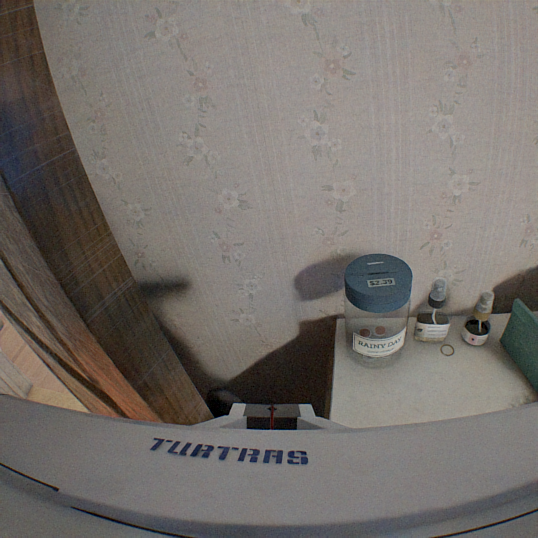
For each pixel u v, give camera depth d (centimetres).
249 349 71.7
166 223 53.9
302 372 74.7
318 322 63.7
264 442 6.3
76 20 33.8
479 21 29.0
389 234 49.8
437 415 39.4
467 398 40.1
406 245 50.6
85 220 12.7
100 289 13.9
